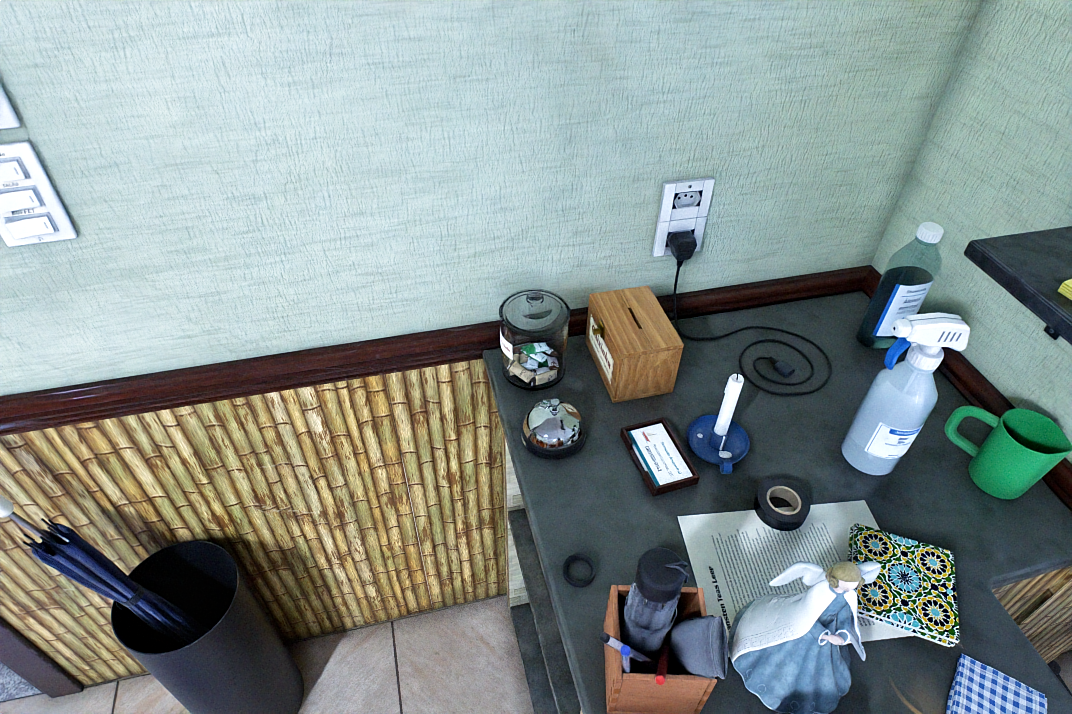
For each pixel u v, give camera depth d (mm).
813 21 806
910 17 835
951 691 643
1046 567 751
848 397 939
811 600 575
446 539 1369
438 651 1493
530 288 980
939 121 945
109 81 658
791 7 787
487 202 865
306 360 942
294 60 691
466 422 1139
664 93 823
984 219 898
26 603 1172
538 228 912
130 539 1126
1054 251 718
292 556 1275
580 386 944
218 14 644
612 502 804
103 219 751
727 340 1022
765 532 776
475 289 956
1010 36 815
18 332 817
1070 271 691
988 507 807
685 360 987
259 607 1199
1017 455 766
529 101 786
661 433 869
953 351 977
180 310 856
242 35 662
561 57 760
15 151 671
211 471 1064
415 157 798
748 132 892
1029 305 675
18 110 654
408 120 765
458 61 734
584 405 918
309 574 1331
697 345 1012
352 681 1440
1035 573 750
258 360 933
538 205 887
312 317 917
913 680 655
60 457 965
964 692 640
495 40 729
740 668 655
